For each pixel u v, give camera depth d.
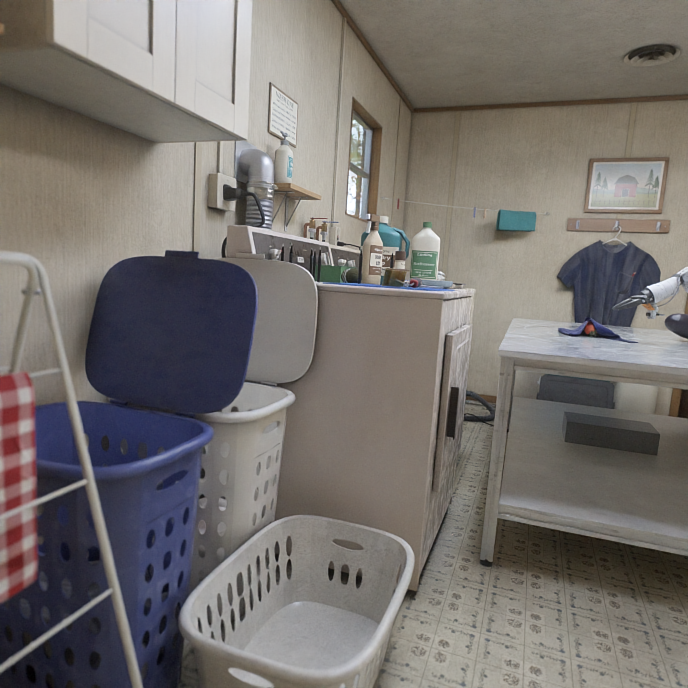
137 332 1.315
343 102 2.835
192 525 1.127
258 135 2.056
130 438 1.262
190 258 1.297
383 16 2.731
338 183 2.890
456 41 2.964
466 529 2.033
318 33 2.459
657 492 1.913
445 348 1.551
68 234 1.282
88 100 1.165
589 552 1.913
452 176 4.135
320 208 2.696
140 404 1.279
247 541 1.354
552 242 3.940
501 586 1.663
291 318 1.581
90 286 1.362
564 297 3.953
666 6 2.472
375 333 1.519
